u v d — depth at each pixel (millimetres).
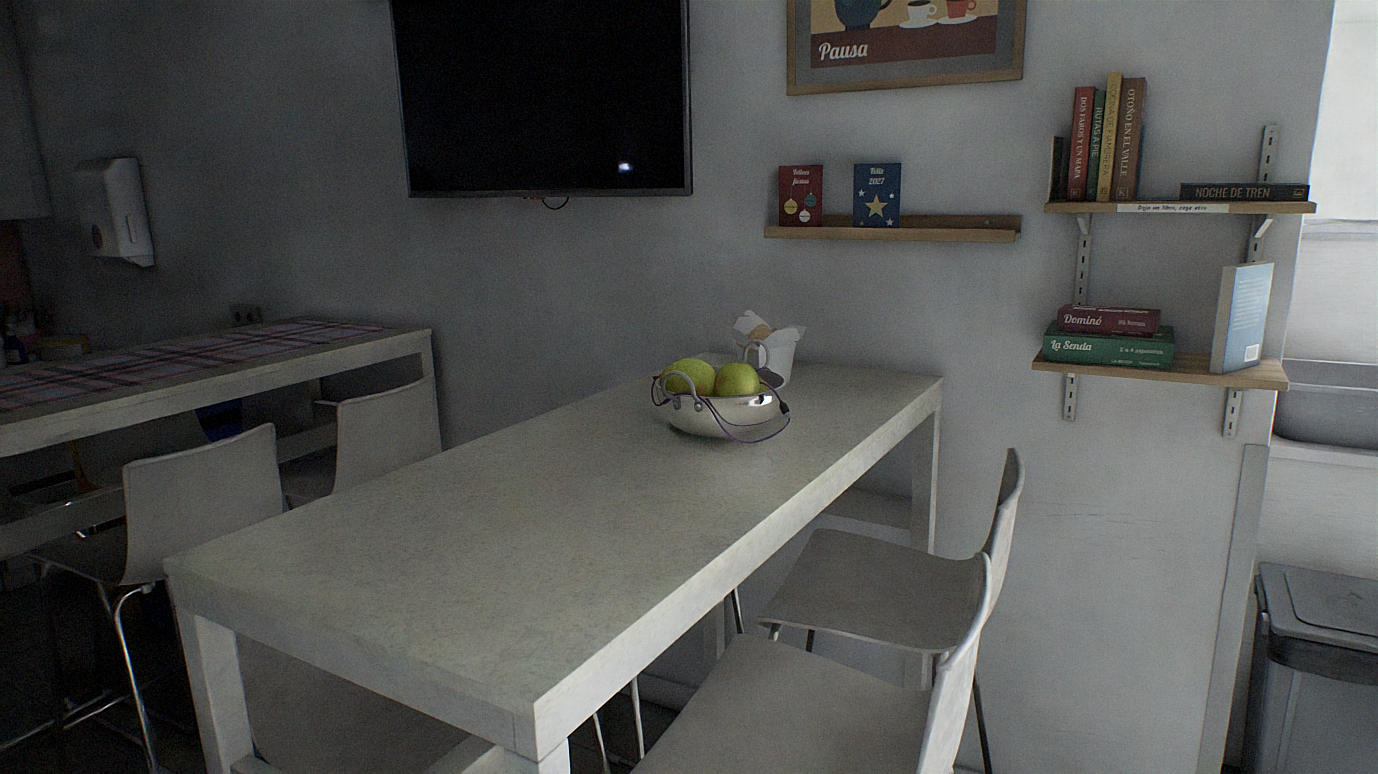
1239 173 1607
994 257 1851
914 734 1356
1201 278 1676
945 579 1858
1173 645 1858
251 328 2744
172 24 2974
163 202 3235
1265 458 1691
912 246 1930
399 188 2639
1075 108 1564
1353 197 3322
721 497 1247
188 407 2037
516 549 1092
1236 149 1601
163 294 3373
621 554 1070
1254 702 2007
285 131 2825
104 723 2542
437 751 1314
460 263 2590
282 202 2912
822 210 2011
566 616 925
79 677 2814
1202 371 1547
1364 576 2033
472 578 1016
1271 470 2075
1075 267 1779
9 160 3468
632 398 1797
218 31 2869
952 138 1837
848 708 1411
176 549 1912
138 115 3185
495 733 819
